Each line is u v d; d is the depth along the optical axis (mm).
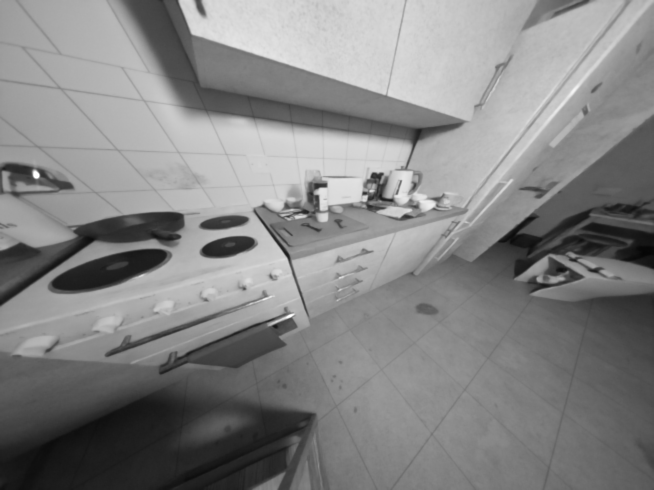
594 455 586
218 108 501
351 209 796
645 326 1080
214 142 551
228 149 582
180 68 420
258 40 292
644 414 689
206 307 387
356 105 561
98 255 397
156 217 580
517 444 604
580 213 1725
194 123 499
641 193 1423
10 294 283
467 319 1088
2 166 351
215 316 373
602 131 869
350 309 1133
